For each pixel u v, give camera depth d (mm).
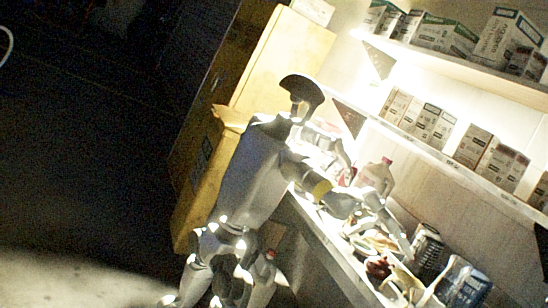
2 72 4294
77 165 3242
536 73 1432
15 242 2057
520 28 1485
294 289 2573
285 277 2696
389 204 2105
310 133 1585
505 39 1478
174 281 2486
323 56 3158
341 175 1910
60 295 1894
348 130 2509
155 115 5731
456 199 1809
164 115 5959
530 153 1566
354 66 2844
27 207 2393
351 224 1749
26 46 5794
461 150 1605
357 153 2513
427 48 1849
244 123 2696
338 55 3066
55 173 2946
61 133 3643
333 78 3020
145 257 2569
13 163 2757
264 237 3084
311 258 2541
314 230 1562
